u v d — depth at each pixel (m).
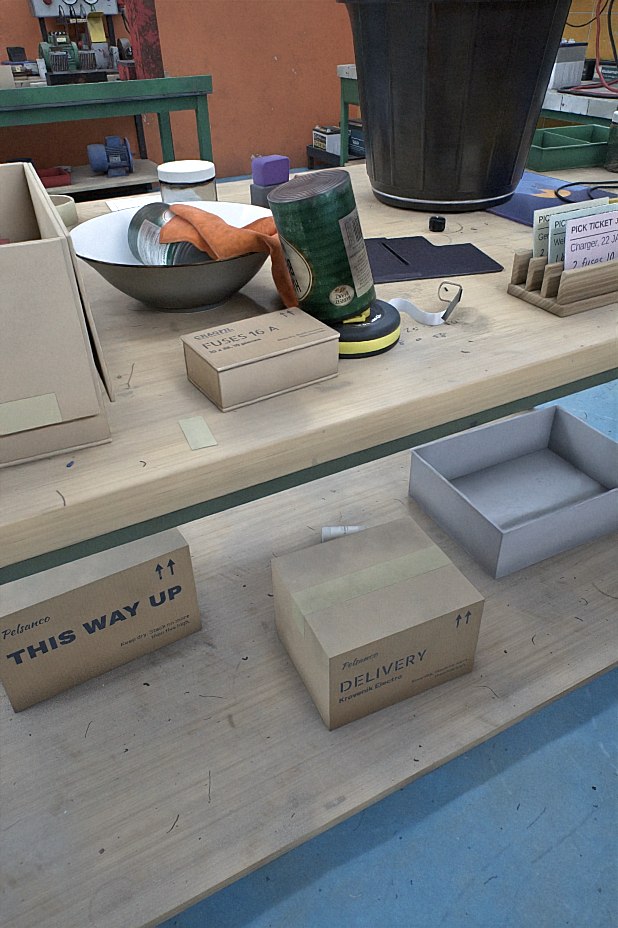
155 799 0.943
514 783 1.149
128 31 4.093
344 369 0.589
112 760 0.993
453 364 0.593
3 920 0.823
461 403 0.574
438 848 1.064
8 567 0.480
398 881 1.026
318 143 5.031
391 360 0.602
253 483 0.507
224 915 0.993
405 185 0.979
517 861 1.046
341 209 0.549
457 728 1.025
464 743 1.004
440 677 1.077
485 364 0.592
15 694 1.043
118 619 1.079
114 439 0.503
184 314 0.699
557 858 1.049
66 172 4.046
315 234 0.553
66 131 4.384
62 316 0.432
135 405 0.544
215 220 0.644
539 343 0.625
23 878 0.862
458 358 0.603
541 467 1.573
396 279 0.764
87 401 0.466
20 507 0.438
